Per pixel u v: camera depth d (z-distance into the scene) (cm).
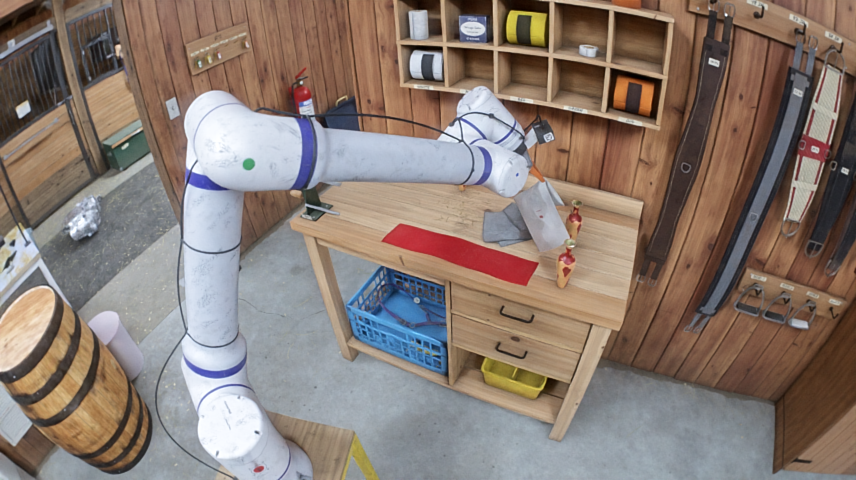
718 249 130.4
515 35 114.0
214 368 77.0
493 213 147.3
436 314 201.7
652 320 165.0
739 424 146.4
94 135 406.8
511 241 134.6
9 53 237.2
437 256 131.3
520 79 134.3
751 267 125.5
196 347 76.8
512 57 130.8
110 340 172.0
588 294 113.9
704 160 116.6
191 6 182.1
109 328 178.6
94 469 137.9
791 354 130.8
